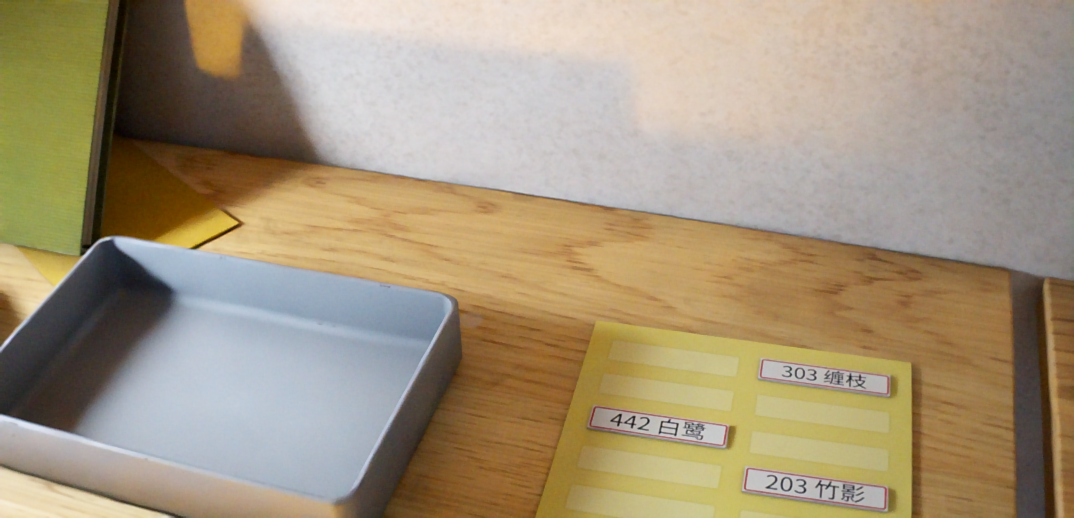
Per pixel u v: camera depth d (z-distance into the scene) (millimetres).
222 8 540
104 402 439
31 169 503
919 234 511
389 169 571
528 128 535
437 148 556
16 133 504
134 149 585
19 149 504
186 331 472
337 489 405
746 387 446
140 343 466
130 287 492
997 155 477
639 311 484
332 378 449
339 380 448
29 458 402
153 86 580
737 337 470
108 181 563
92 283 474
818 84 482
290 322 474
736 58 485
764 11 469
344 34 531
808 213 521
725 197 528
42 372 448
